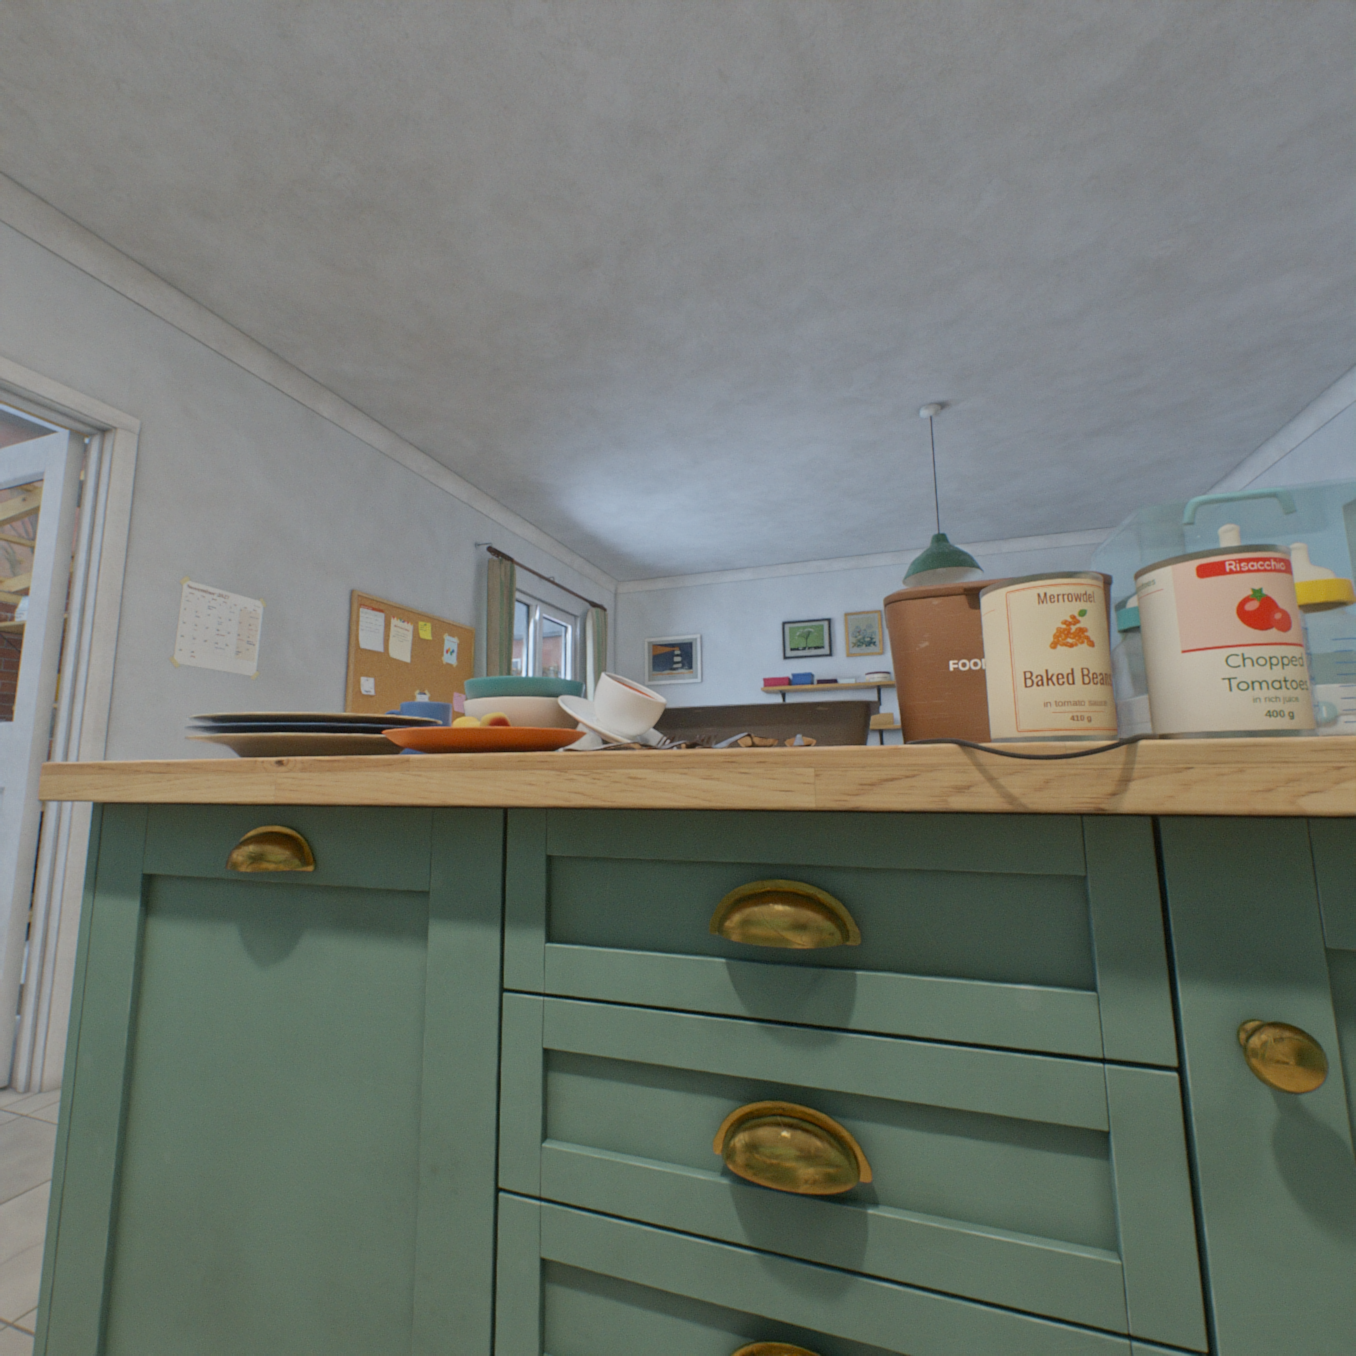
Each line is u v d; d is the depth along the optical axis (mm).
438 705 1026
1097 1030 370
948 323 2385
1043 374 2708
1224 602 358
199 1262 567
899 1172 400
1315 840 349
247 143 1667
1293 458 3224
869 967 420
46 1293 611
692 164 1740
